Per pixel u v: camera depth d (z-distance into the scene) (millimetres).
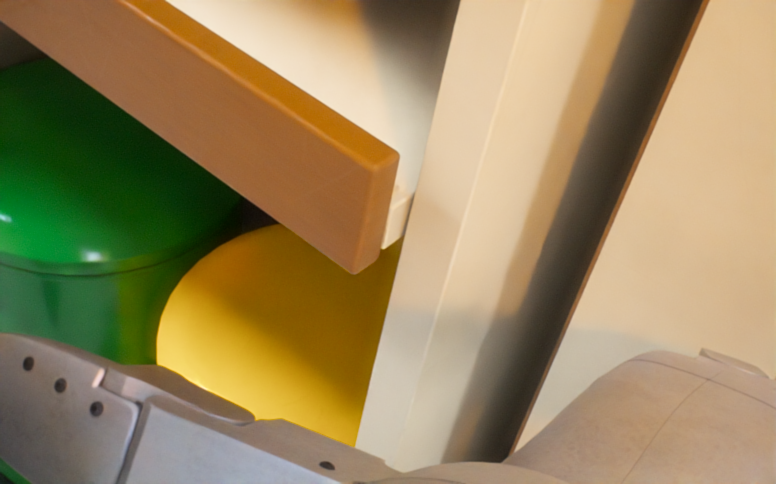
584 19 279
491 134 275
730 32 255
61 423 181
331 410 650
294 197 313
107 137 786
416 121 336
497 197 307
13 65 850
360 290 716
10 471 958
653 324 318
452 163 289
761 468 154
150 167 776
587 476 146
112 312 780
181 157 791
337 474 162
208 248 797
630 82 340
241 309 695
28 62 852
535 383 493
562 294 434
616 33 303
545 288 407
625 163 391
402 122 334
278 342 676
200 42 311
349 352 677
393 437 378
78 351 189
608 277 320
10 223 730
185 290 716
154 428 166
